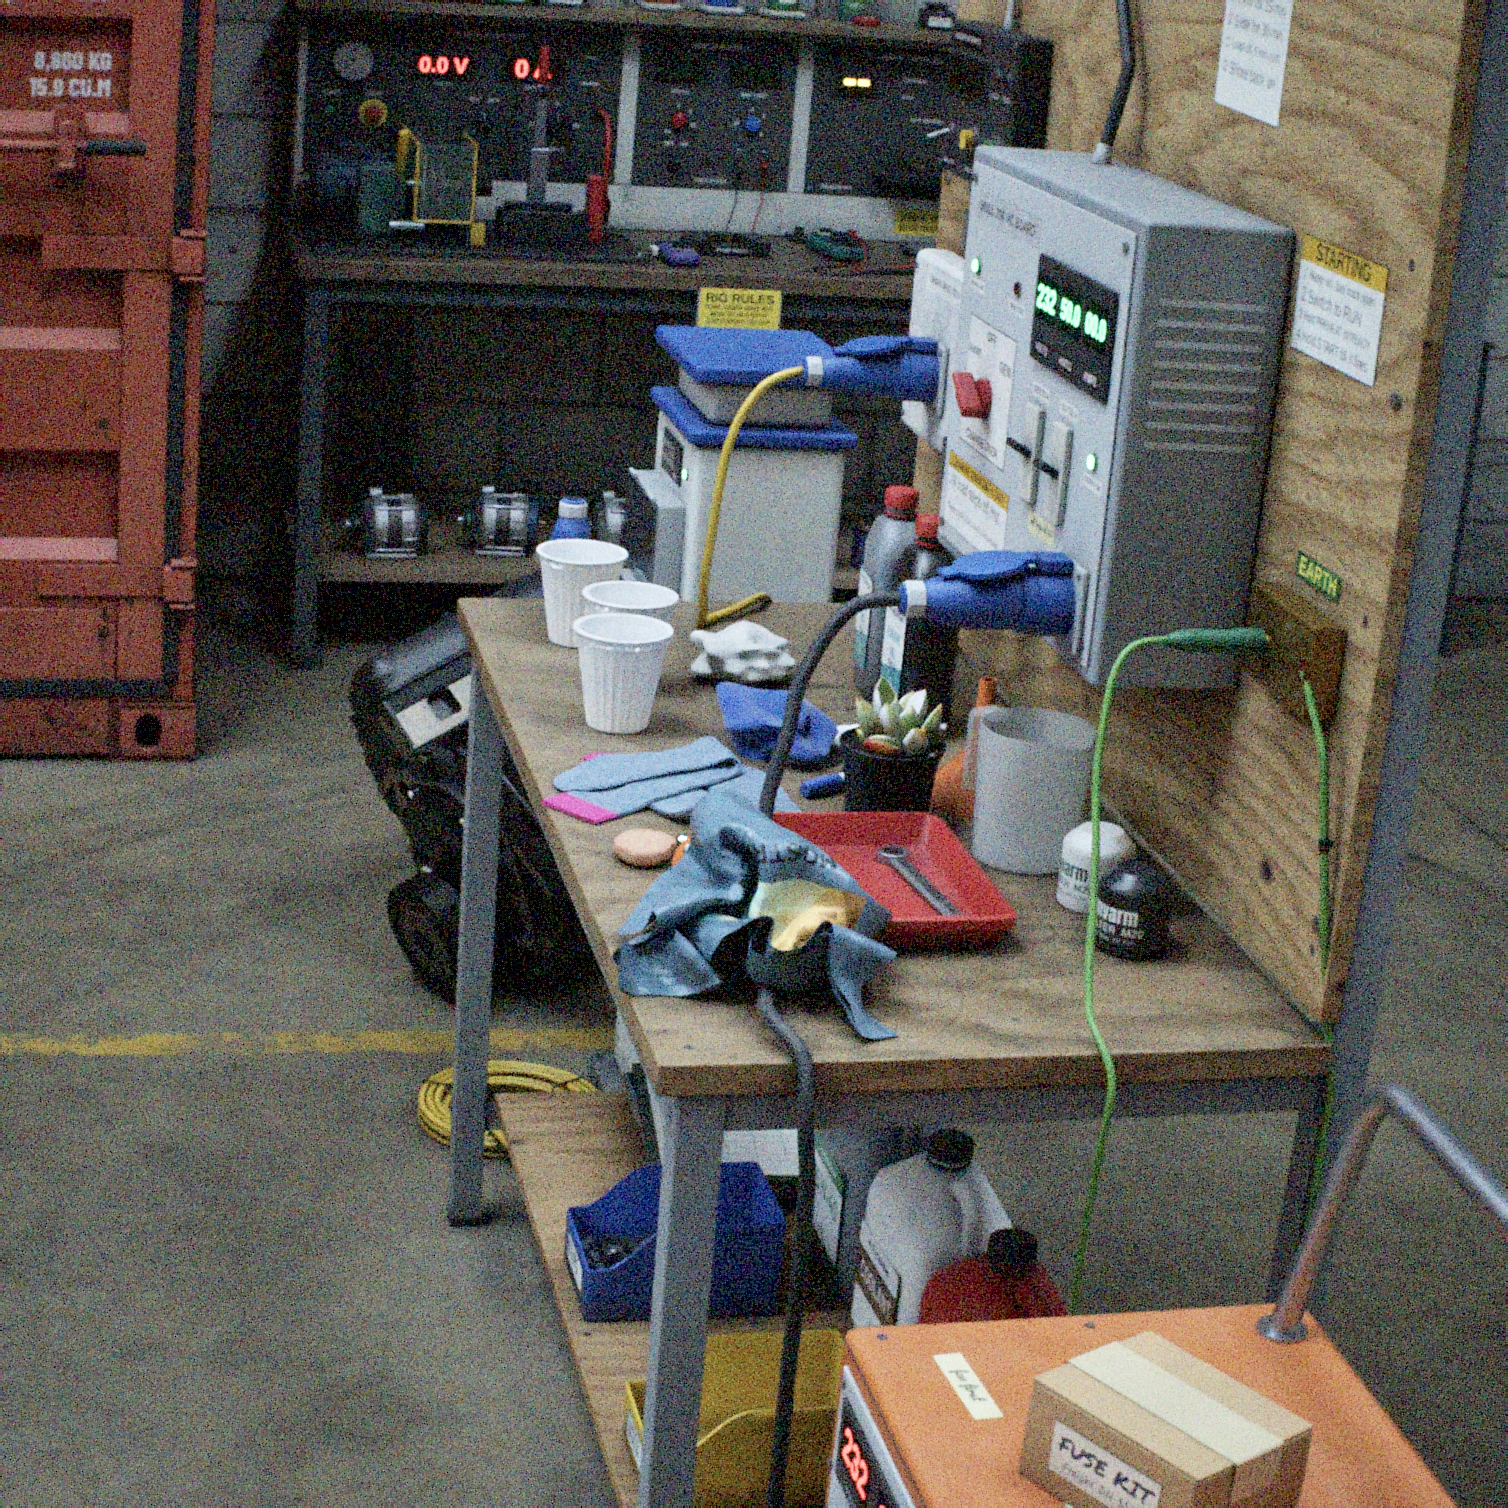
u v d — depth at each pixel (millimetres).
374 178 5785
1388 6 2156
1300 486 2345
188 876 4715
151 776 5168
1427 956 4801
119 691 5179
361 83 6007
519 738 2913
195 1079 3983
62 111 4791
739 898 2345
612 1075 4045
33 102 4813
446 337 6400
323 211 5956
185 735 5241
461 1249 3581
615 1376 2949
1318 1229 2077
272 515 6455
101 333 4976
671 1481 2340
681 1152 2231
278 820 5003
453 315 6385
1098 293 2401
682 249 5817
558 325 6447
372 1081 4028
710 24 6039
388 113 6043
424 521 5981
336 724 5535
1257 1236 3774
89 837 4848
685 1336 2292
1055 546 2531
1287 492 2372
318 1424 3157
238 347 6303
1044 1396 1867
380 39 5982
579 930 4347
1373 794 2244
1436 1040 4455
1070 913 2561
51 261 4879
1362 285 2218
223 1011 4212
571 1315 3064
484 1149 3831
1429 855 5298
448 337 6401
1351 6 2223
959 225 3280
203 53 4820
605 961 2415
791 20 6128
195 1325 3339
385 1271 3509
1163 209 2388
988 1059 2251
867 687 3123
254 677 5782
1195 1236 3763
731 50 6156
